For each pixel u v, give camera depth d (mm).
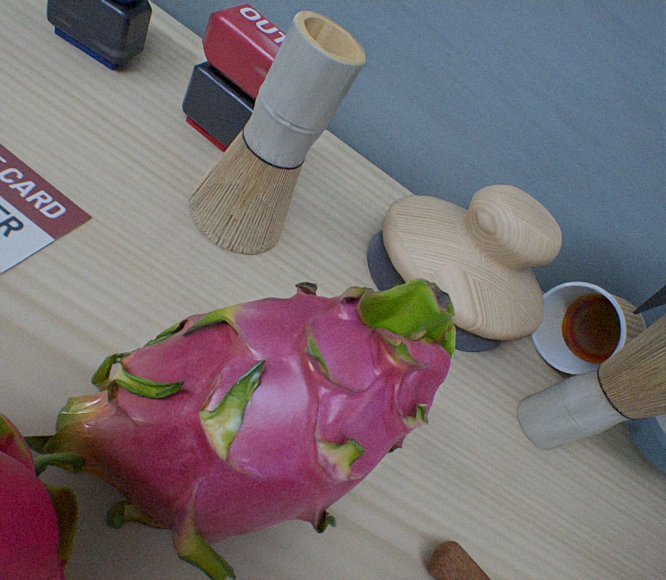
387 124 337
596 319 337
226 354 127
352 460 123
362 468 129
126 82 270
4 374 160
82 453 136
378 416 128
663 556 274
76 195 213
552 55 274
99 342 182
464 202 356
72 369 172
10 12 255
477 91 301
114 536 151
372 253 282
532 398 276
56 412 162
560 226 342
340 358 125
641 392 218
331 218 294
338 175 323
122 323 191
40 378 165
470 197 352
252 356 124
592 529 258
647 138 285
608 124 287
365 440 127
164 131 263
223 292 224
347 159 339
